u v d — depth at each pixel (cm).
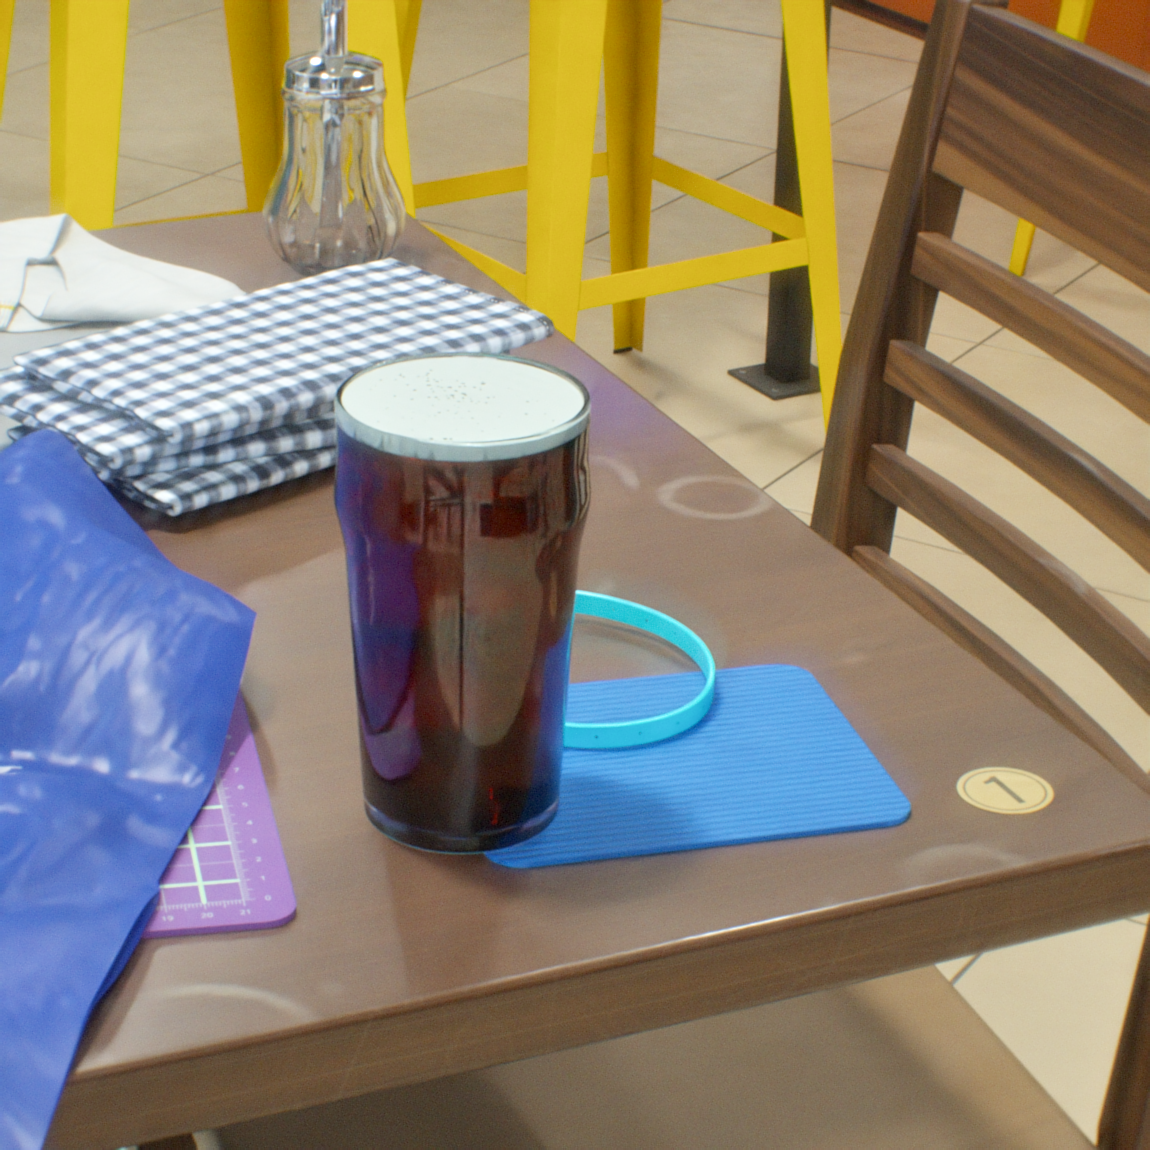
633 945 95.5
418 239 160.7
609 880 99.2
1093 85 142.6
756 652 115.4
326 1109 136.9
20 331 144.5
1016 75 148.0
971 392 151.3
